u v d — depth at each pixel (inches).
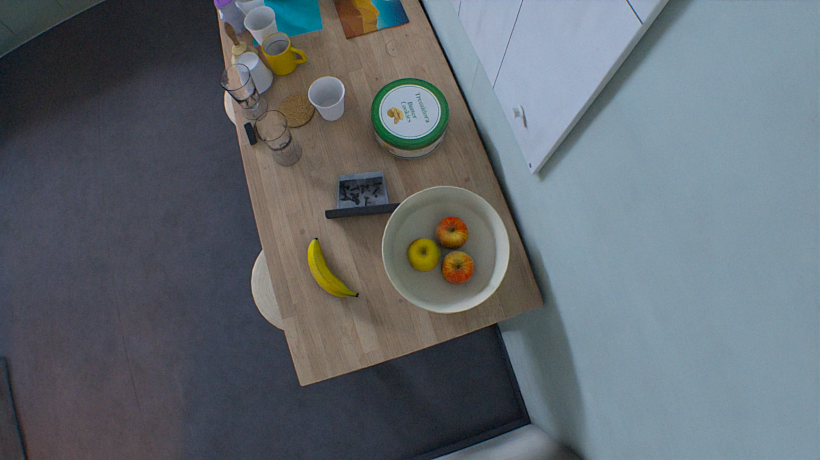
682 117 15.49
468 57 39.18
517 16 25.41
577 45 20.27
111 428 62.00
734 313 15.22
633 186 20.63
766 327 13.44
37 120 77.08
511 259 39.93
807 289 11.15
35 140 75.83
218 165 73.81
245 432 62.70
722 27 11.81
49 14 80.05
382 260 39.93
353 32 46.03
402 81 41.10
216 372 65.03
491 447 55.34
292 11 47.05
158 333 66.42
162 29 81.94
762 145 11.84
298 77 44.74
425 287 38.58
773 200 11.97
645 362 23.78
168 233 70.73
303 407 63.89
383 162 42.28
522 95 29.12
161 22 82.46
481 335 66.75
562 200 29.73
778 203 11.77
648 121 17.79
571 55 21.18
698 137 14.93
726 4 11.24
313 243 39.11
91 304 67.40
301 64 45.16
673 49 14.60
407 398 64.36
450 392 64.57
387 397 64.40
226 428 62.78
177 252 69.91
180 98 77.40
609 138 21.46
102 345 65.63
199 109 76.70
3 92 79.45
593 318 29.96
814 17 8.28
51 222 71.22
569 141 25.99
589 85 20.57
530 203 36.14
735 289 14.91
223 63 79.22
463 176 41.93
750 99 11.75
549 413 48.66
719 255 15.50
